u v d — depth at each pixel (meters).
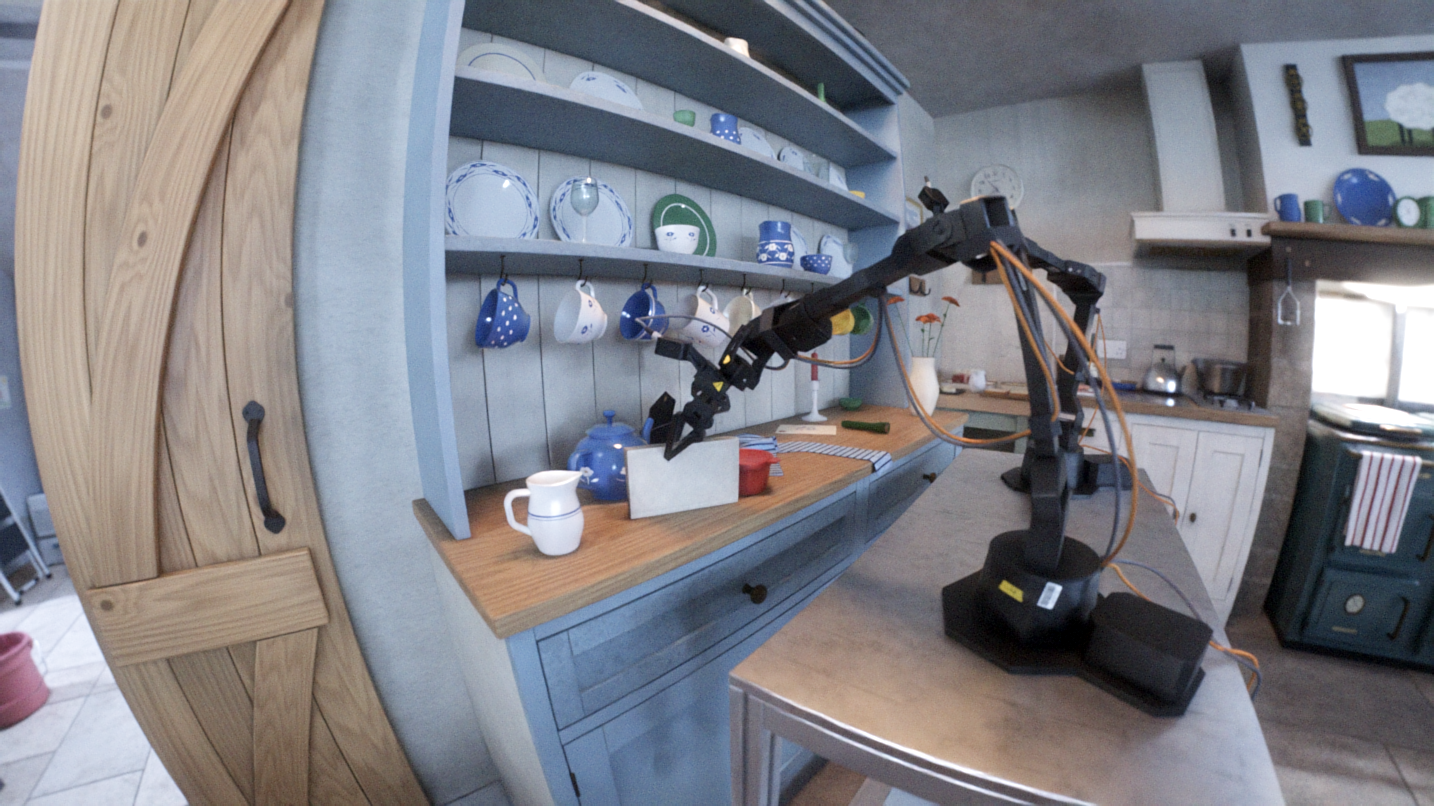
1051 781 0.230
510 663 0.461
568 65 0.834
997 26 1.386
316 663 0.551
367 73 0.578
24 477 1.137
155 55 0.283
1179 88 1.238
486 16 0.645
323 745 0.542
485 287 0.795
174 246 0.367
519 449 0.877
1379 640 0.639
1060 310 0.302
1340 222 0.824
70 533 0.282
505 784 0.818
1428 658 0.499
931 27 1.482
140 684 0.334
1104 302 1.893
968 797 0.260
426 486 0.713
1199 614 0.357
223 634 0.434
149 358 0.361
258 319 0.482
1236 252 1.278
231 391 0.463
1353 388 1.019
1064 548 0.420
